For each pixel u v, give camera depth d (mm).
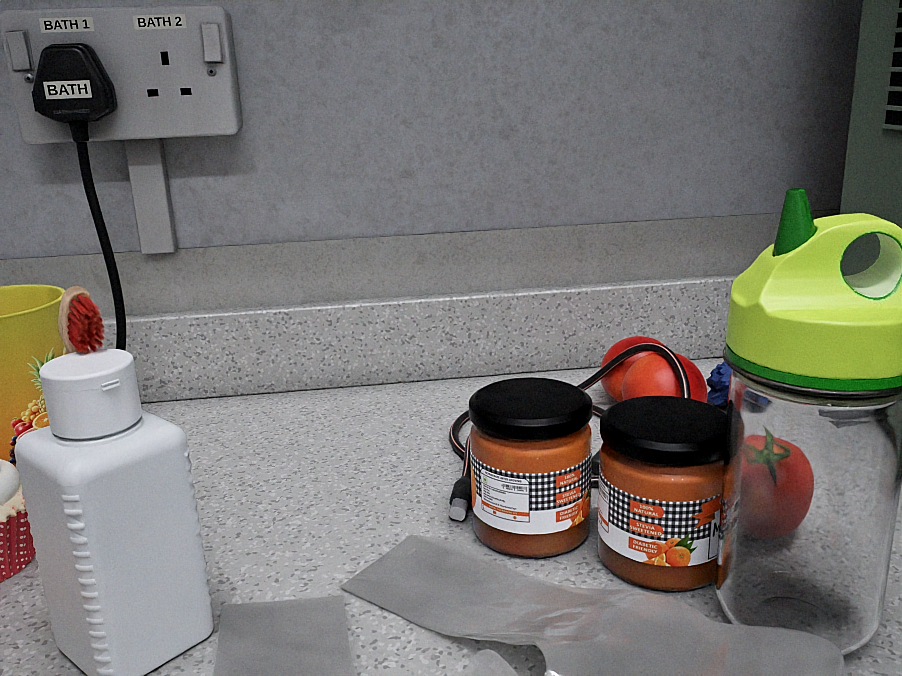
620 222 683
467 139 651
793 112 678
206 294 657
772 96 671
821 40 663
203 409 646
